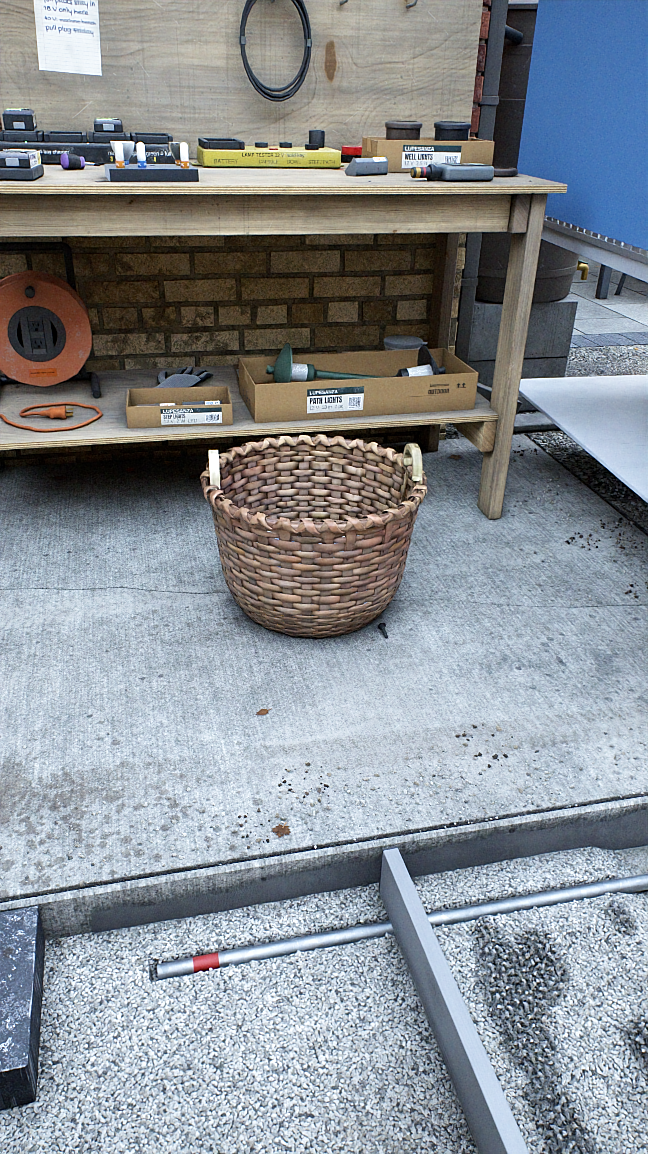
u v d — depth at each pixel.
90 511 2.399
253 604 1.828
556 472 2.721
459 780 1.502
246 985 1.246
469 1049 1.066
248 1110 1.097
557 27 2.182
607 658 1.835
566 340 3.116
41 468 2.652
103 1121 1.083
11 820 1.399
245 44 2.189
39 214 1.799
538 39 2.292
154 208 1.842
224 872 1.324
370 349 2.742
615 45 1.918
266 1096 1.113
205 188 1.799
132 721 1.619
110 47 2.161
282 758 1.540
